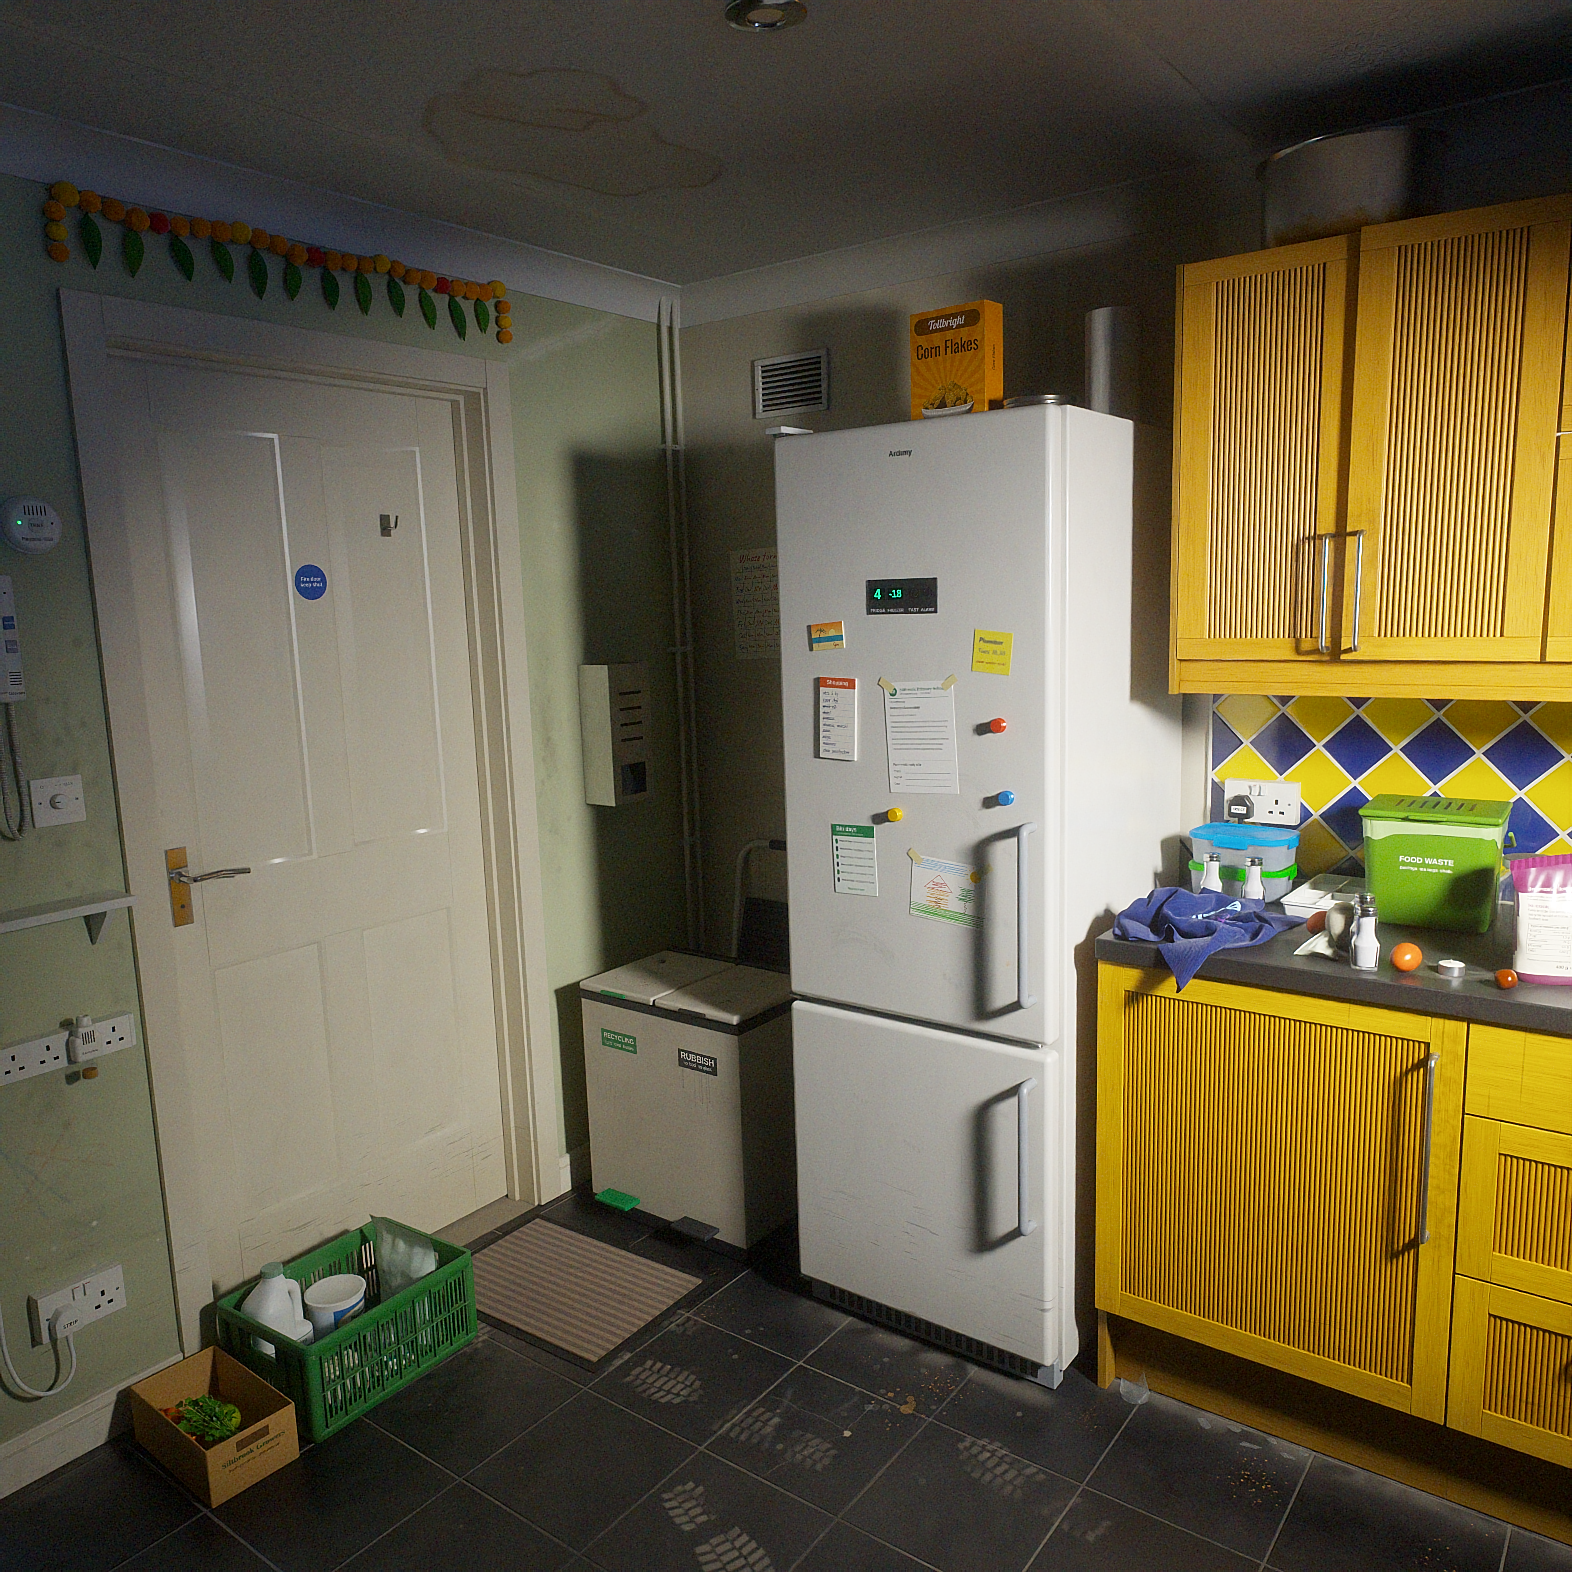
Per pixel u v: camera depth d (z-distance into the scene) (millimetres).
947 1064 2358
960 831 2267
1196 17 1793
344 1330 2307
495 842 3051
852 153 2305
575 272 3003
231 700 2520
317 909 2707
